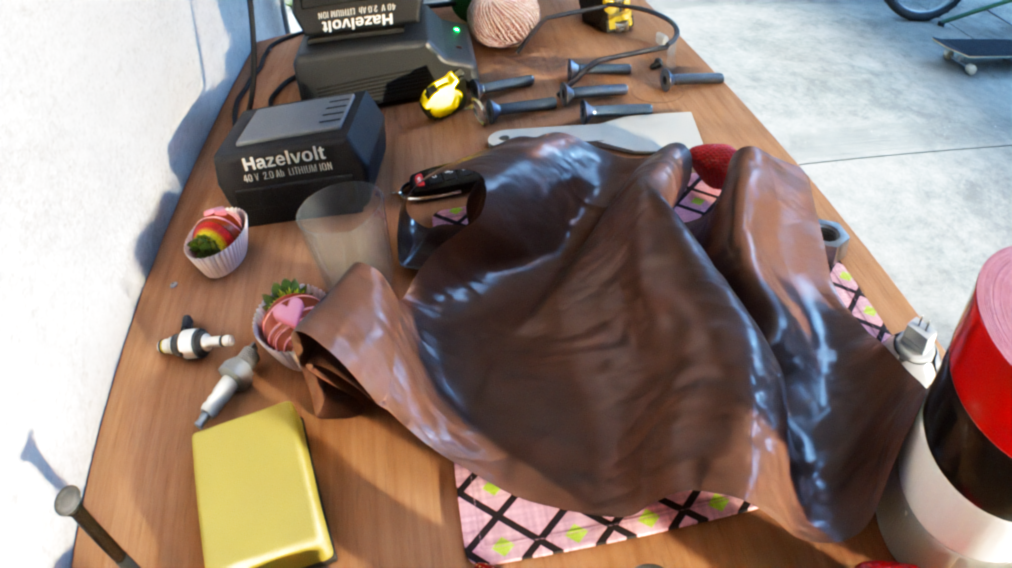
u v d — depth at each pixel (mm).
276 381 415
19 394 297
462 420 377
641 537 337
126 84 478
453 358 416
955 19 3266
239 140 508
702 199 539
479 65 752
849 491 326
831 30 3150
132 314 467
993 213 2013
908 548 303
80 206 397
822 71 2765
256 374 420
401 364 359
